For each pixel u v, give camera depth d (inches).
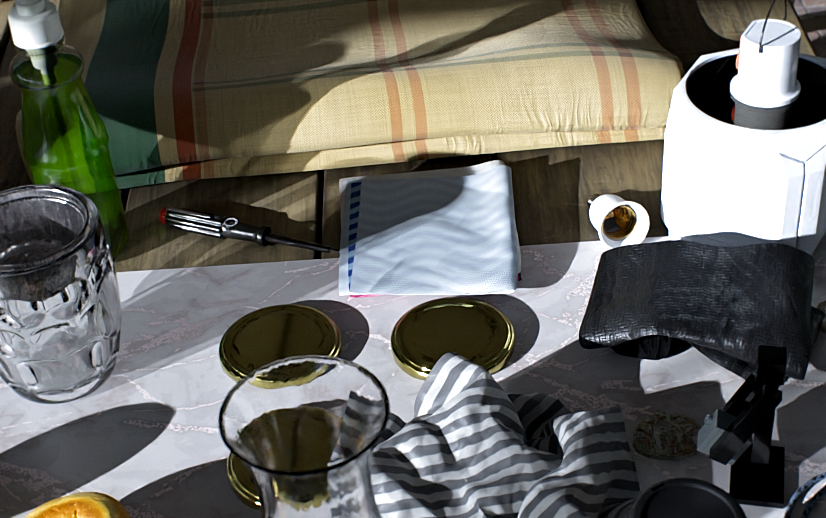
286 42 49.93
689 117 39.53
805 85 40.12
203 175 45.90
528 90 45.30
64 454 37.00
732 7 53.04
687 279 38.09
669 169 41.00
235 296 41.59
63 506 33.60
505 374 38.32
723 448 33.67
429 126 45.00
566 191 44.67
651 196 44.19
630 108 45.38
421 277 40.62
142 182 45.83
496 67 45.78
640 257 39.36
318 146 45.05
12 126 49.66
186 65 48.78
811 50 50.33
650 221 43.21
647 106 45.44
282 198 45.34
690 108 39.50
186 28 50.92
